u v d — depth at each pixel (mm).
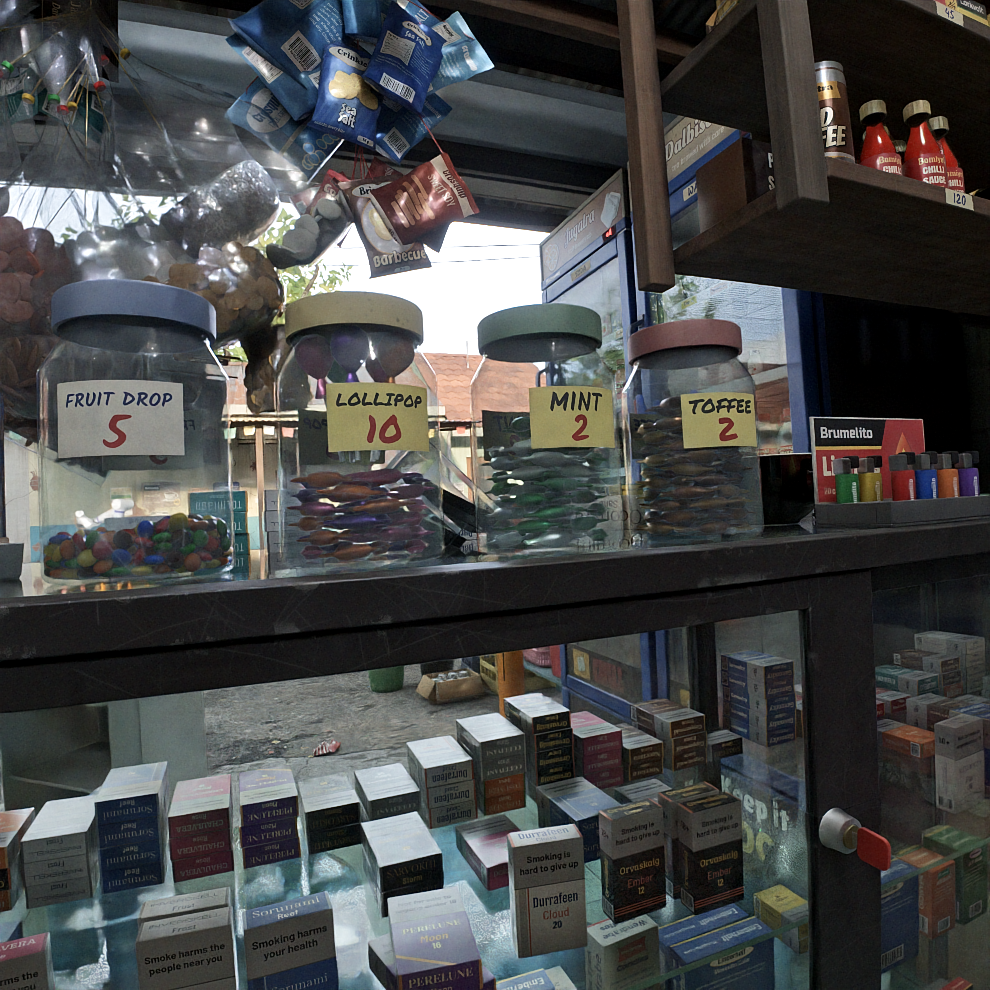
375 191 1264
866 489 594
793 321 1486
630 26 816
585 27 2154
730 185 759
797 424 1489
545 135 2340
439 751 728
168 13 1837
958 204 670
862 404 1526
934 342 1640
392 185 1274
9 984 344
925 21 688
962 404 1672
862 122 744
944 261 830
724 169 767
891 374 1571
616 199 2181
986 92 819
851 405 1512
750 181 739
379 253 1266
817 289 936
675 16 2365
